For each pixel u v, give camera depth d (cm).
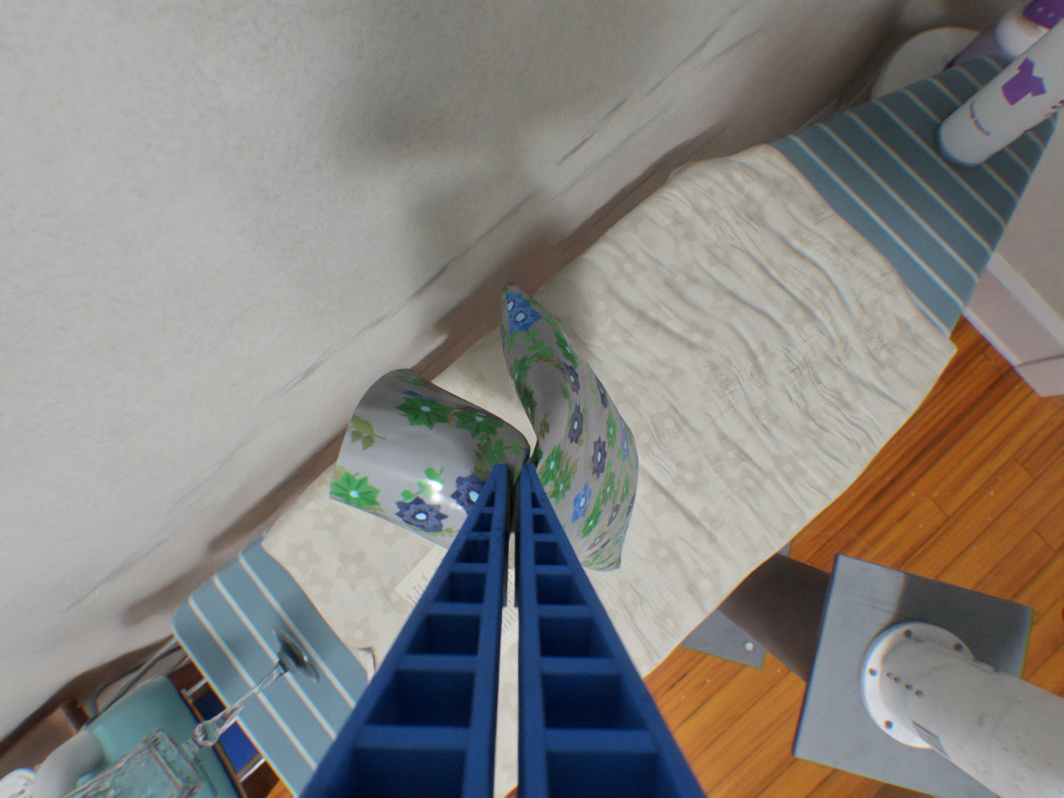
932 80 61.9
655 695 139.0
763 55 67.1
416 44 26.8
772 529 55.8
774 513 56.1
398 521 17.2
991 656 56.8
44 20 15.7
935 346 57.7
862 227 59.9
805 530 142.6
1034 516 141.0
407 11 24.8
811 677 57.3
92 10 16.4
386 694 7.2
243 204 27.3
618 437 25.2
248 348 38.4
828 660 57.3
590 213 69.8
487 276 61.6
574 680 7.6
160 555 59.0
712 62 56.9
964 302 58.8
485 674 7.5
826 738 56.4
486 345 59.2
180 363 34.2
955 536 141.1
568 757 6.4
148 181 22.5
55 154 19.0
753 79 72.4
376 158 31.7
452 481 16.5
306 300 38.8
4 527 34.5
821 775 135.3
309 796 5.6
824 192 60.6
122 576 56.0
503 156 42.1
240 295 33.0
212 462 49.4
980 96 54.2
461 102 33.1
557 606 9.1
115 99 19.0
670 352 58.7
